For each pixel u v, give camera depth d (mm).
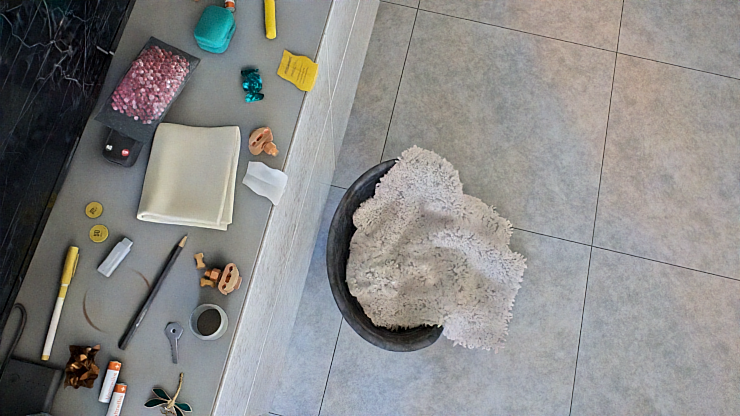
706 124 1737
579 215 1649
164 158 840
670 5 1848
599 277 1601
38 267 809
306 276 1454
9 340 782
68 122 781
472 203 1528
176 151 848
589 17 1828
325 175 1361
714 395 1523
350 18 1172
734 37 1822
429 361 1527
